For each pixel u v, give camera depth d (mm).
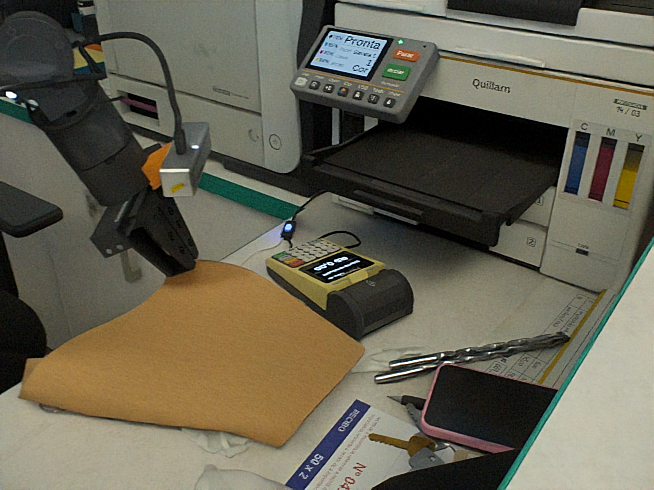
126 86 1085
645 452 160
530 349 623
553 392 556
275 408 526
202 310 617
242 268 623
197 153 527
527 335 653
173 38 965
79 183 1286
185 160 513
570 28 621
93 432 557
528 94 674
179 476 518
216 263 612
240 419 521
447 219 612
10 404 586
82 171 524
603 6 659
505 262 787
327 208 907
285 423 521
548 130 826
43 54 467
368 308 636
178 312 616
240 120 952
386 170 699
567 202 699
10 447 543
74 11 1815
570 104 652
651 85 600
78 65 1453
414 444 531
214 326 597
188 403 529
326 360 580
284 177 942
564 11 614
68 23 1812
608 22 599
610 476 154
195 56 953
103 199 538
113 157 522
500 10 650
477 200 639
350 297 636
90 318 1527
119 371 546
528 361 620
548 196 709
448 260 791
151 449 541
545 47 643
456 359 613
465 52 689
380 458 523
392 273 671
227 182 984
